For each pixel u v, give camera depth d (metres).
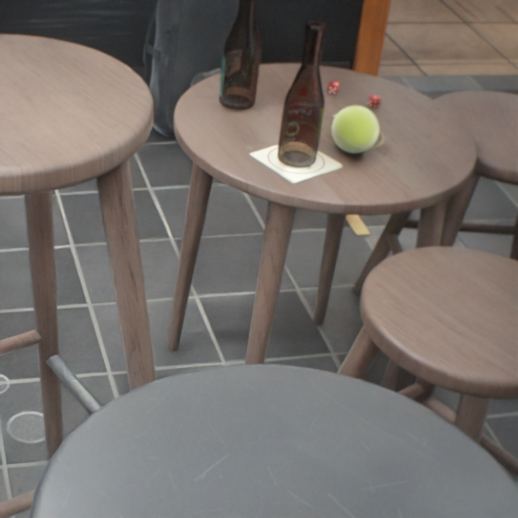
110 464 0.717
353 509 0.694
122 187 1.146
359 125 1.516
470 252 1.467
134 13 2.652
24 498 1.302
